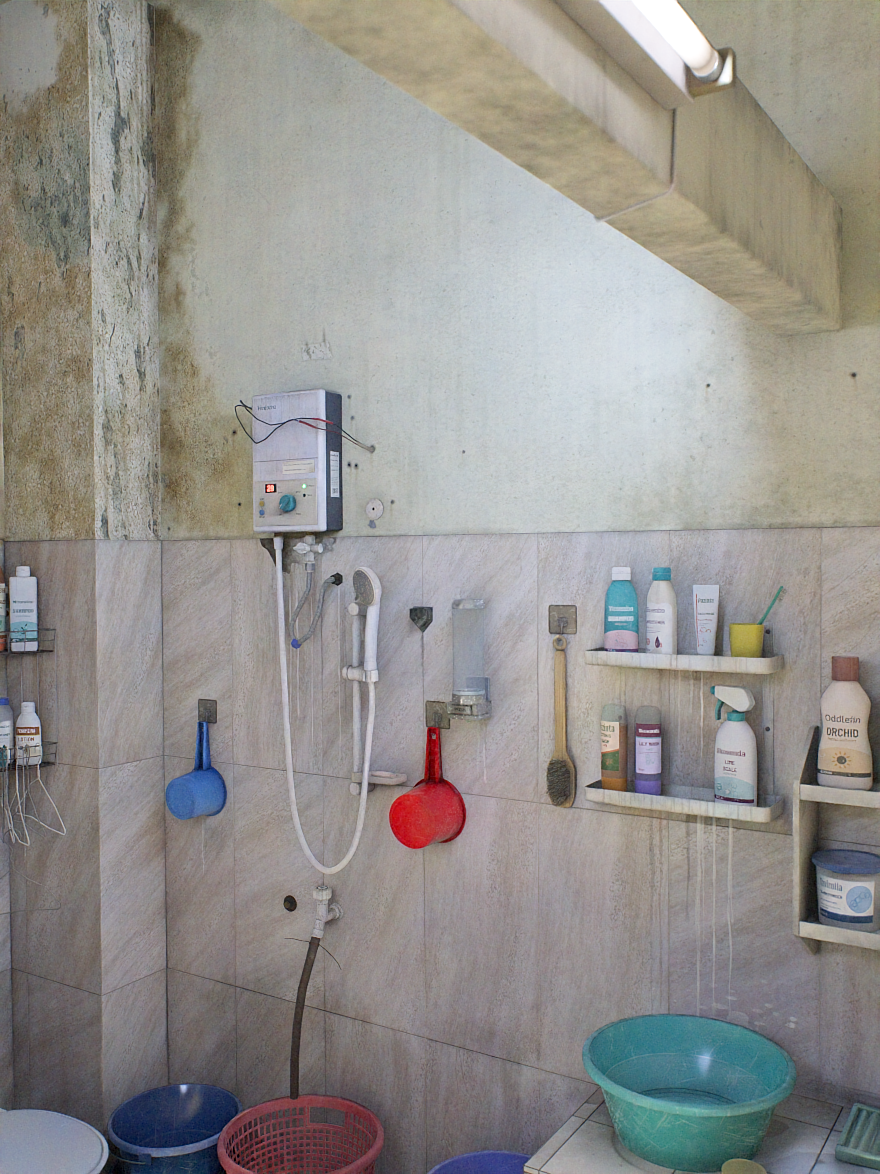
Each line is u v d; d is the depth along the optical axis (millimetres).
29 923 2995
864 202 2021
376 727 2634
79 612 2851
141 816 2956
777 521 2120
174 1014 3029
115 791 2878
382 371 2608
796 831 1961
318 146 2691
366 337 2630
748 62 2127
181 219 2945
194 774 2872
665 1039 2140
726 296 1772
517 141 1110
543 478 2388
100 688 2832
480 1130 2509
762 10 2110
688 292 2204
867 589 2027
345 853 2695
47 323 2902
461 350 2490
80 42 2804
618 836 2306
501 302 2432
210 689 2923
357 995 2687
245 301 2832
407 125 2551
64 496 2885
